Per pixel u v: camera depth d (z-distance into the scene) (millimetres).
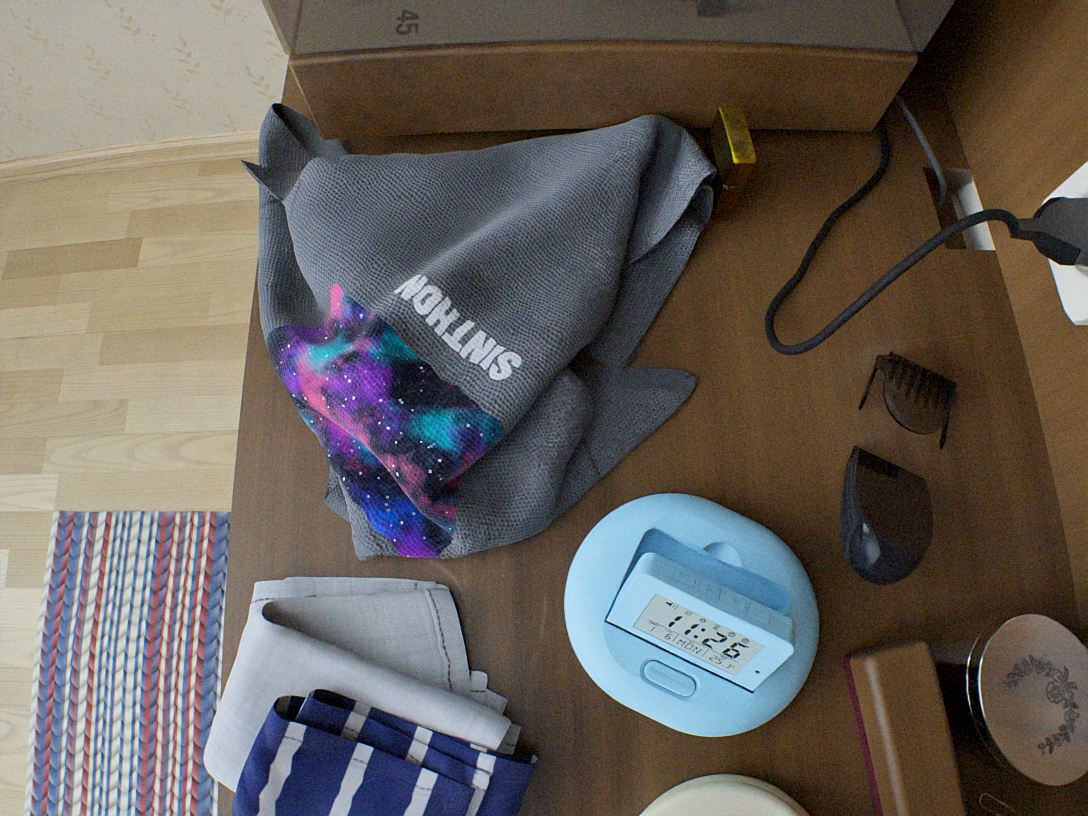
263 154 361
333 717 265
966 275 360
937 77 403
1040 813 277
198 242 1224
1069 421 312
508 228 328
